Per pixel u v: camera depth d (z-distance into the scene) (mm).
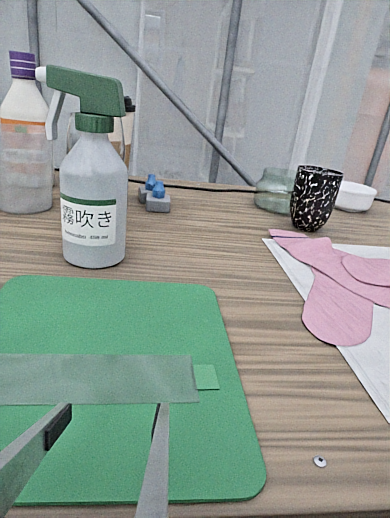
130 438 206
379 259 461
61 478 181
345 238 582
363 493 195
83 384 239
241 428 221
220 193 751
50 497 172
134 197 654
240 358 286
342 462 211
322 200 549
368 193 708
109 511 172
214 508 179
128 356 269
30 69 568
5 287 333
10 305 309
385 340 329
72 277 364
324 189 541
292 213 585
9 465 125
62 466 186
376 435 232
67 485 178
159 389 243
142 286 364
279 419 235
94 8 736
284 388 261
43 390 230
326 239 500
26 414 212
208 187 786
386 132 926
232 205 680
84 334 286
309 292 394
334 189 545
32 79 577
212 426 220
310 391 262
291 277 426
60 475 182
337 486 197
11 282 342
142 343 284
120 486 181
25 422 207
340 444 222
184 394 241
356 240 580
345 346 314
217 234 531
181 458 199
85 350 269
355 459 214
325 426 234
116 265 406
